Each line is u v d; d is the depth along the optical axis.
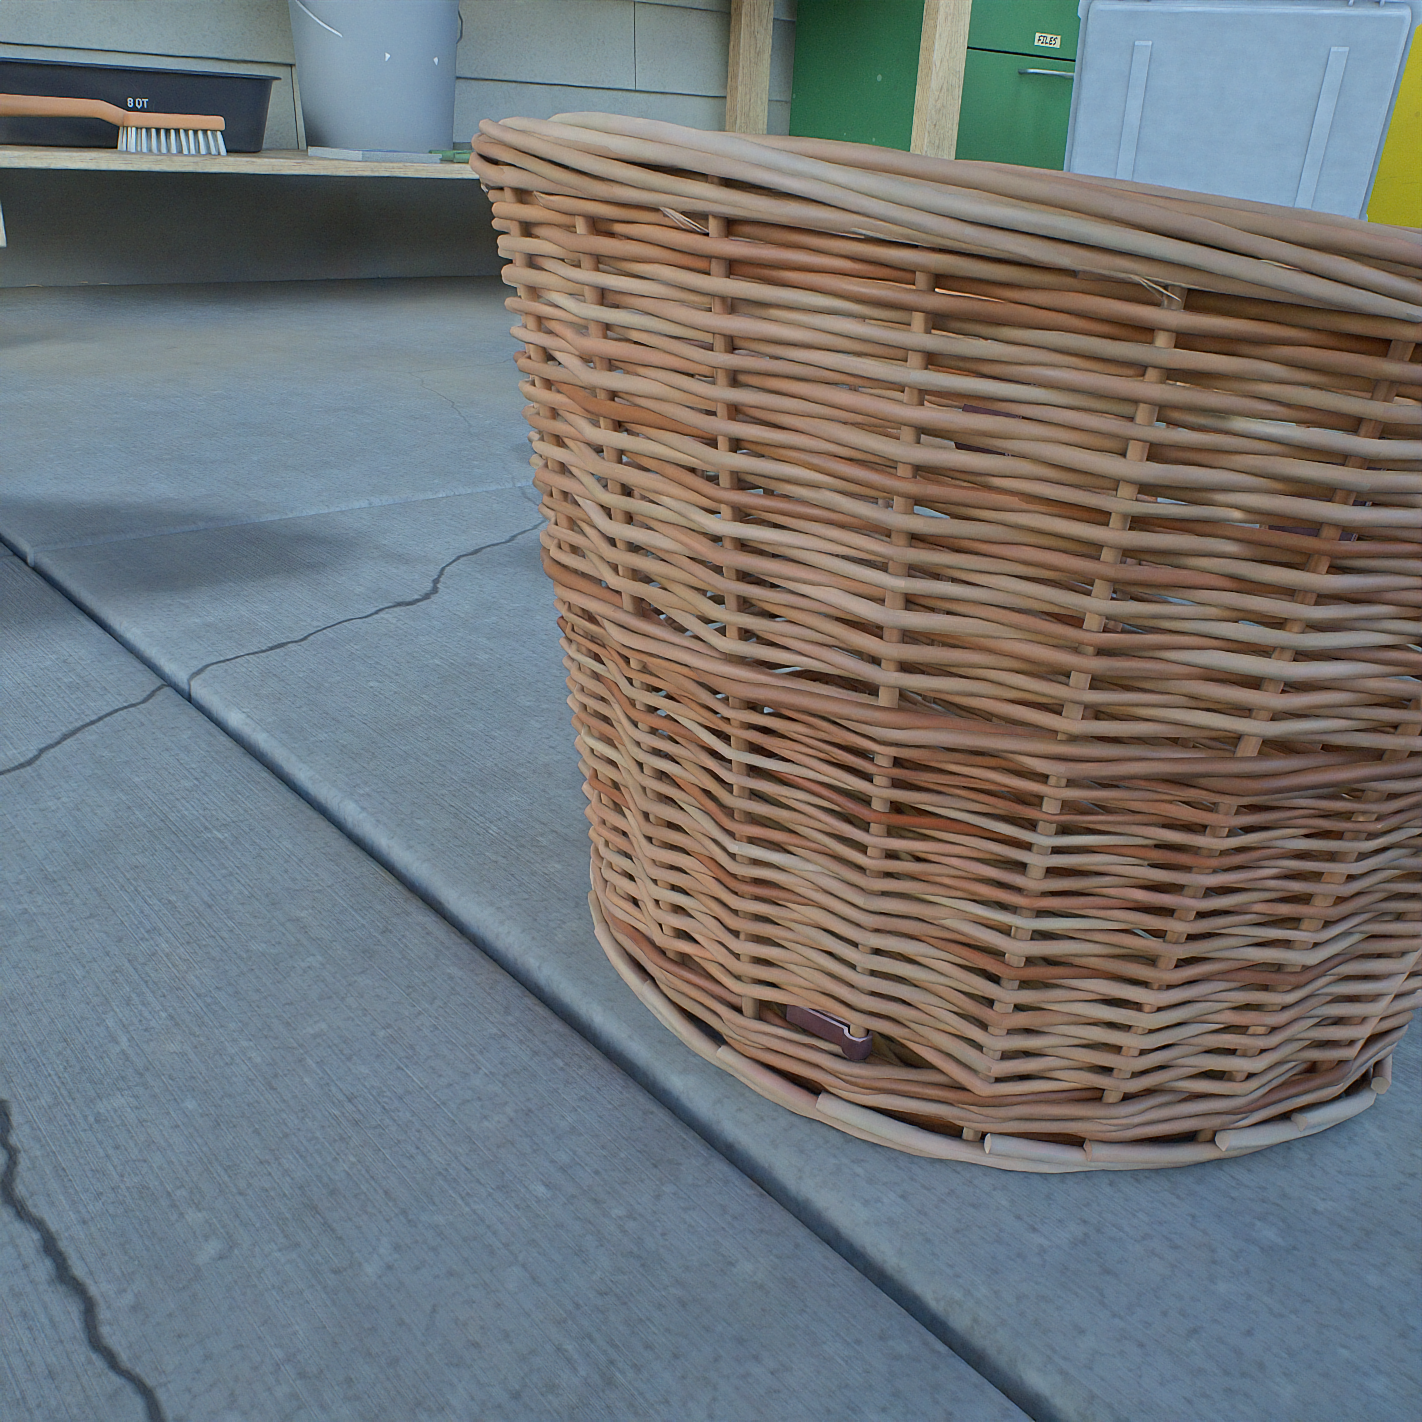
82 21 2.160
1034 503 0.309
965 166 0.272
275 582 0.894
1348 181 2.283
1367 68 2.166
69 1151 0.400
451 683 0.748
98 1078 0.430
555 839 0.589
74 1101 0.420
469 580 0.918
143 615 0.824
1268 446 0.298
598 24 2.745
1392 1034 0.435
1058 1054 0.390
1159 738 0.510
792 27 3.057
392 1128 0.415
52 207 2.242
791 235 0.301
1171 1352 0.351
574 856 0.576
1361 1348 0.356
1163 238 0.269
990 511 0.312
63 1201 0.381
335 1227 0.377
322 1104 0.424
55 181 2.233
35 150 1.658
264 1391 0.328
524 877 0.558
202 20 2.272
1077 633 0.317
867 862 0.365
